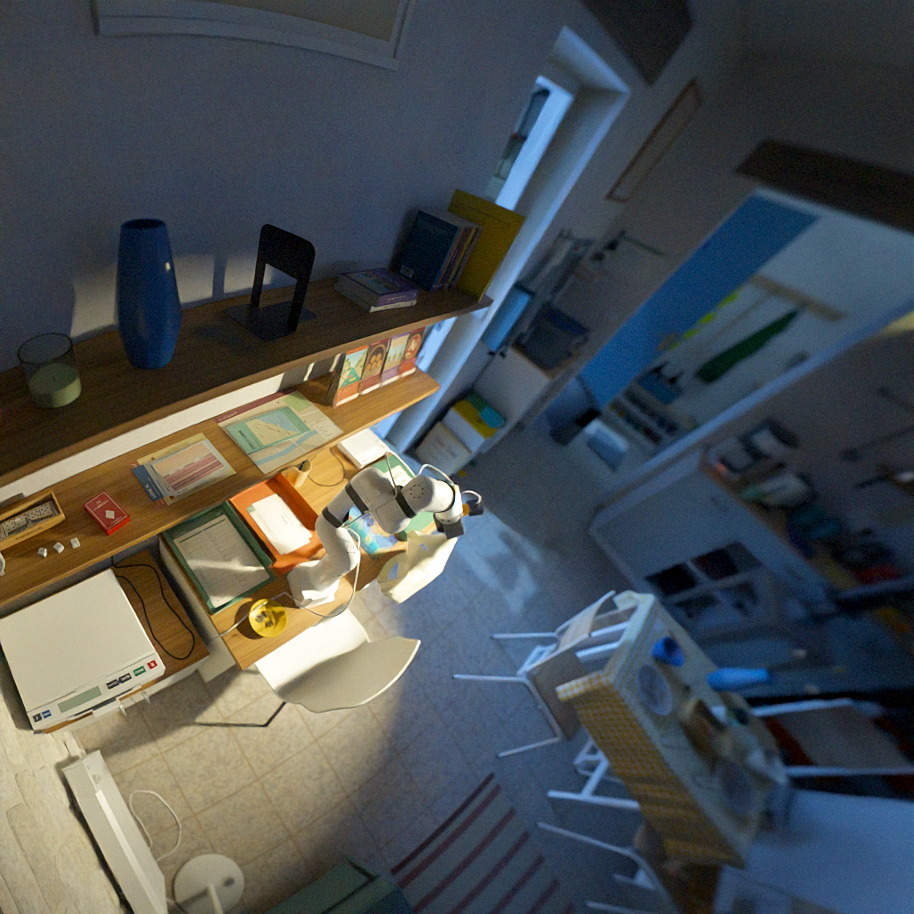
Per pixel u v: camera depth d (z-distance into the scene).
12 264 0.441
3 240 0.408
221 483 0.819
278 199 0.487
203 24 0.232
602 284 1.178
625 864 0.691
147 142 0.358
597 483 1.820
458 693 1.385
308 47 0.266
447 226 0.516
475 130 0.418
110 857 0.873
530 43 0.266
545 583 1.550
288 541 1.175
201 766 1.453
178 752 1.500
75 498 0.840
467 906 0.845
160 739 1.541
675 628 0.681
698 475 0.892
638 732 0.584
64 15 0.207
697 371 1.368
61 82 0.267
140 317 0.444
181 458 0.859
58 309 0.530
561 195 0.680
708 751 0.443
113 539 0.776
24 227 0.405
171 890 1.166
